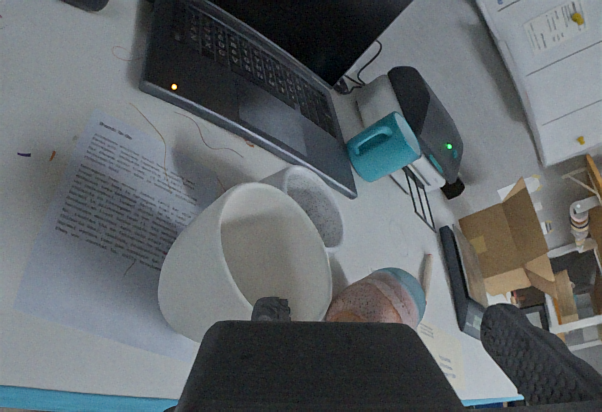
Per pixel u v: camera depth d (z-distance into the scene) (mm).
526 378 101
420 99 473
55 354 199
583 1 326
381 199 540
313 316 204
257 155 359
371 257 461
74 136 234
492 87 648
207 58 329
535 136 694
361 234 459
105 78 262
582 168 819
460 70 628
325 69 467
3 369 179
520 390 104
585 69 477
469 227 882
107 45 271
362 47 436
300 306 226
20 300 192
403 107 501
